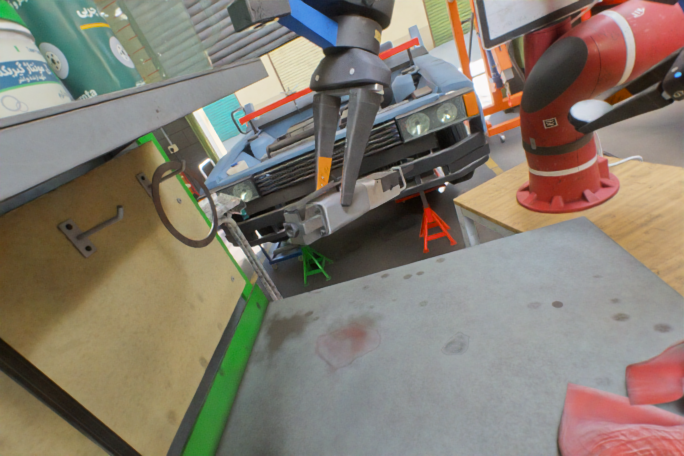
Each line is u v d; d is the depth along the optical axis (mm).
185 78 278
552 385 386
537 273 527
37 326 317
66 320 342
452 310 535
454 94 1598
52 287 339
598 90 638
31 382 263
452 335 496
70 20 291
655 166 801
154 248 478
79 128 170
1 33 206
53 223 359
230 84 357
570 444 315
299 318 675
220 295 583
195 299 523
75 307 353
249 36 3474
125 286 416
